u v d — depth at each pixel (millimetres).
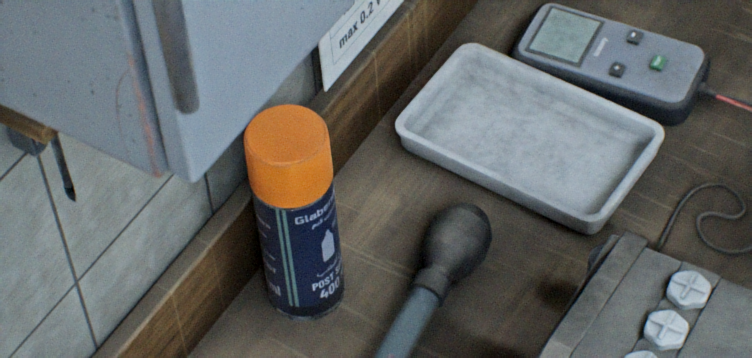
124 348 1295
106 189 1221
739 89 1554
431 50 1587
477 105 1553
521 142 1522
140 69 654
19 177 1121
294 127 1288
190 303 1360
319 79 1453
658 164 1502
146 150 689
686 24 1610
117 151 703
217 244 1361
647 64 1536
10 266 1152
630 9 1626
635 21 1616
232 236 1379
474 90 1565
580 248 1447
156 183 1280
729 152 1507
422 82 1578
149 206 1285
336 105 1454
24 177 1126
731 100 1522
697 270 1179
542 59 1546
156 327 1325
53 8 652
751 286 1413
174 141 677
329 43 1394
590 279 1178
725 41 1594
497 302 1415
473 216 1413
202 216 1365
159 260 1331
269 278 1392
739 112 1536
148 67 650
